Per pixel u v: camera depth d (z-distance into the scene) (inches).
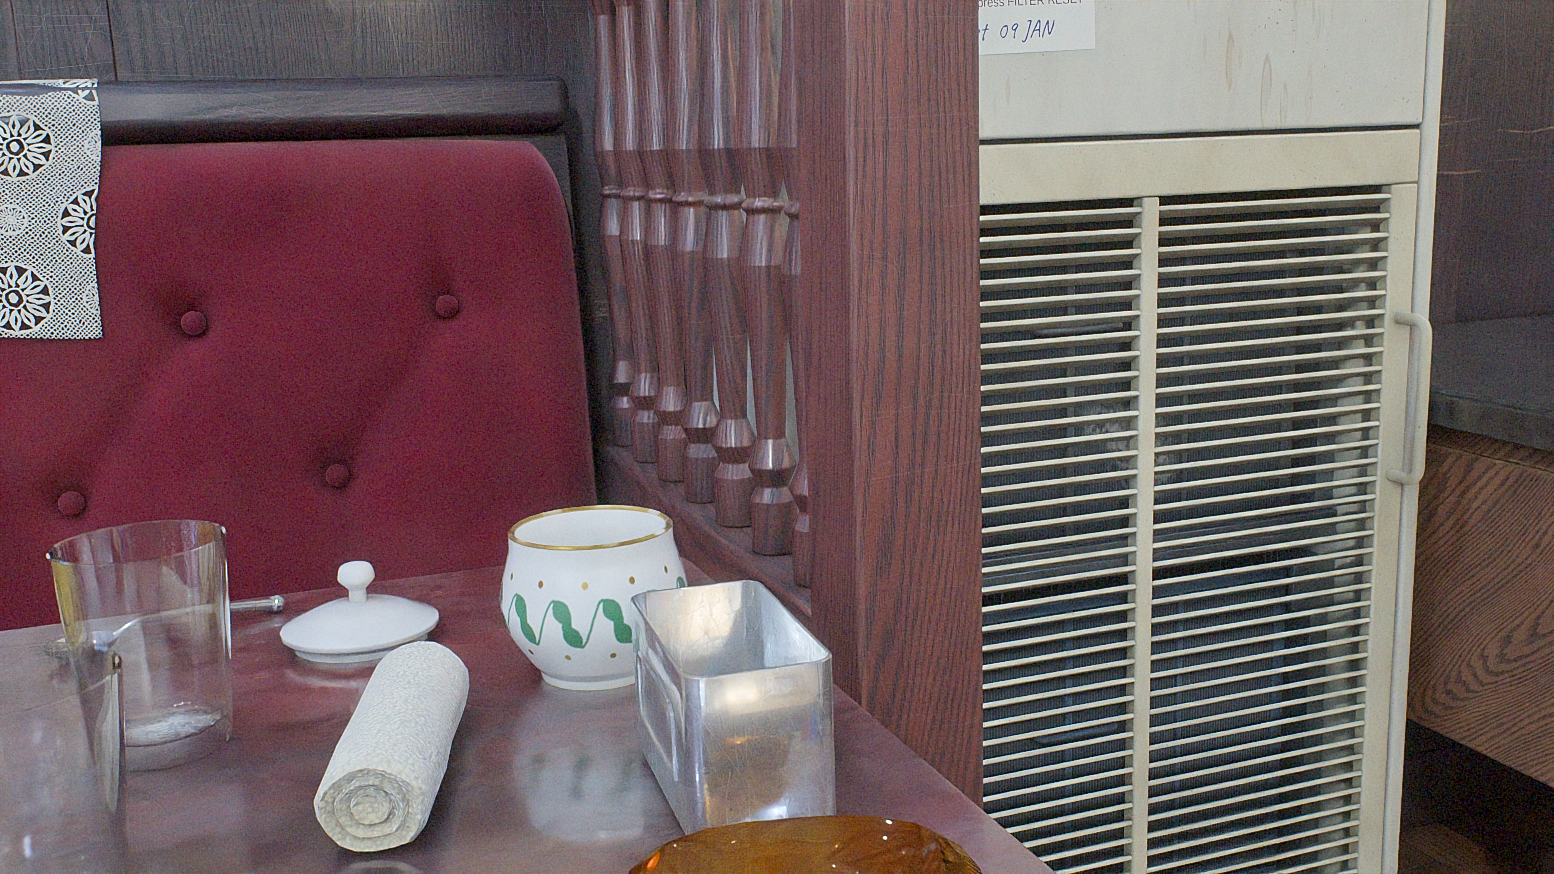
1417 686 54.99
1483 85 65.63
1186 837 57.30
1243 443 49.22
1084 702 54.46
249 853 19.43
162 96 44.42
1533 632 49.61
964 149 27.49
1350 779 55.80
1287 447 55.45
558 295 48.44
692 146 40.10
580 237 52.78
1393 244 49.52
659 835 19.55
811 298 29.16
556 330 48.37
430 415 46.87
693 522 40.61
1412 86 48.62
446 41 49.99
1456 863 68.57
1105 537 47.99
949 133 27.32
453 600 30.04
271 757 22.51
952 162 27.45
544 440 48.15
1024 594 53.92
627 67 45.36
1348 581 54.80
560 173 50.01
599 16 47.87
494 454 47.58
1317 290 53.58
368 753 19.26
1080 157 44.80
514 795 20.90
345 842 19.21
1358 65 47.73
